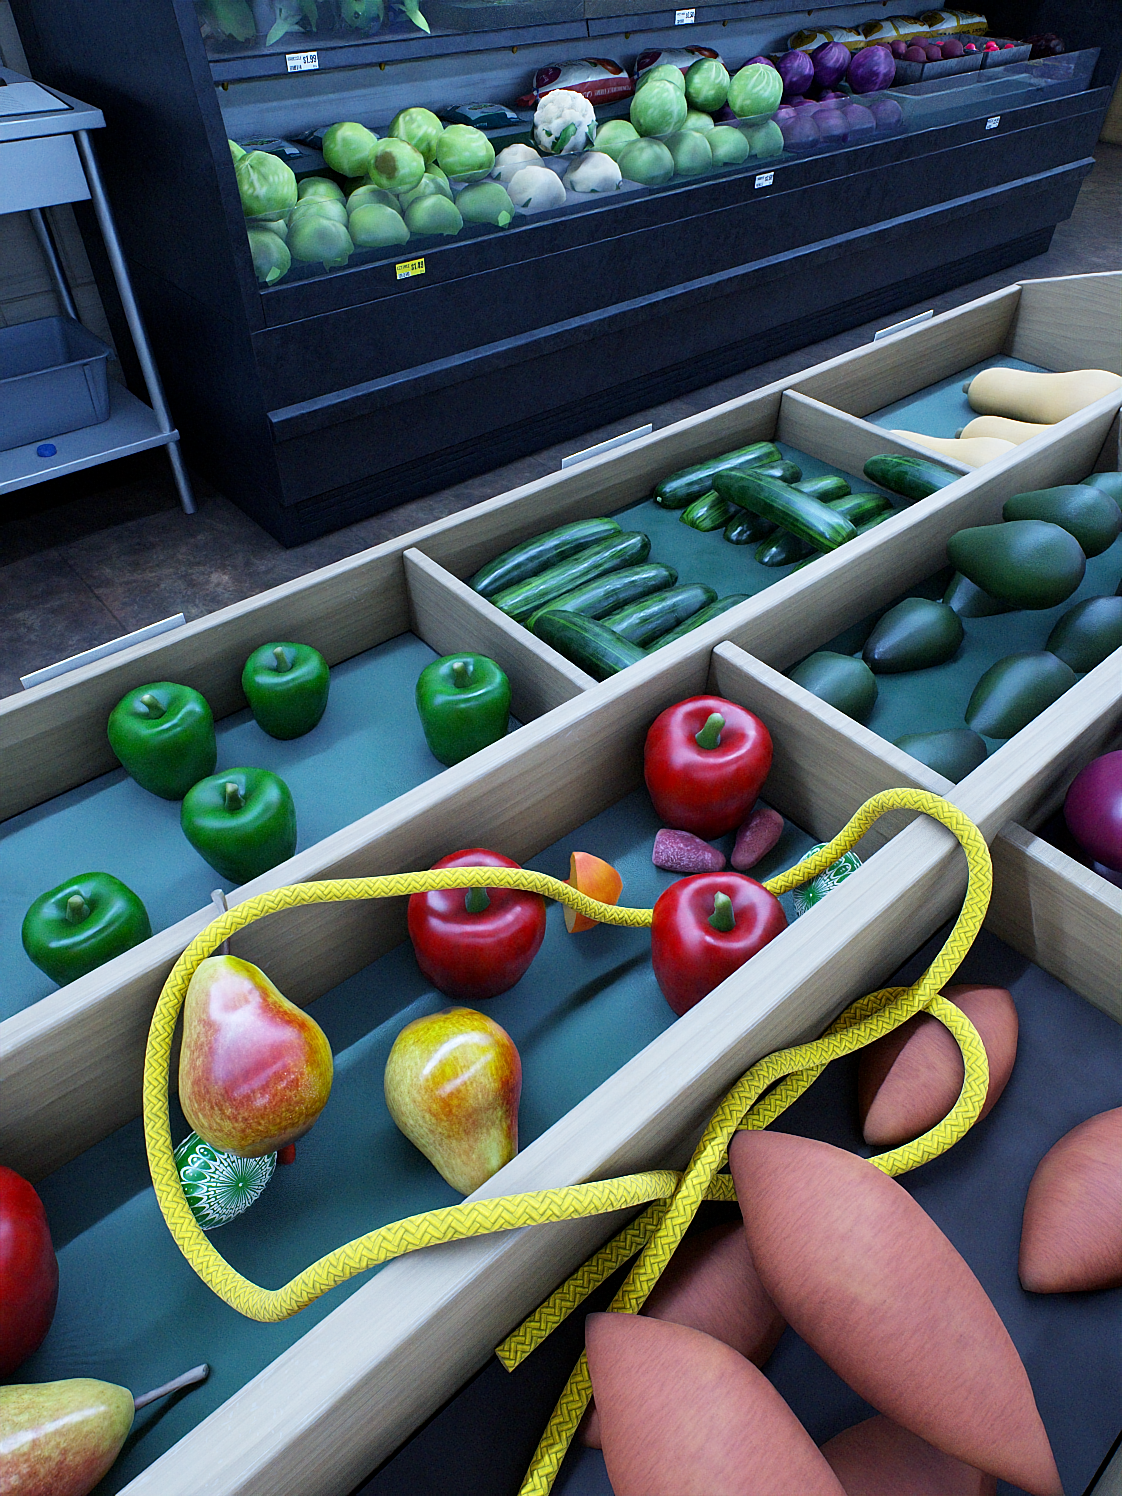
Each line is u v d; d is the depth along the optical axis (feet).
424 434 7.952
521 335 8.053
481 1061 1.528
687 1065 1.287
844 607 2.495
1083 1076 1.649
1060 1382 1.322
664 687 2.096
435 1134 1.507
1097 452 3.162
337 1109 1.687
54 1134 1.557
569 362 8.593
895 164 10.160
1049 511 2.513
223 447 7.902
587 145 8.235
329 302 6.781
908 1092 1.535
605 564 3.325
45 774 2.680
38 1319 1.347
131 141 6.578
